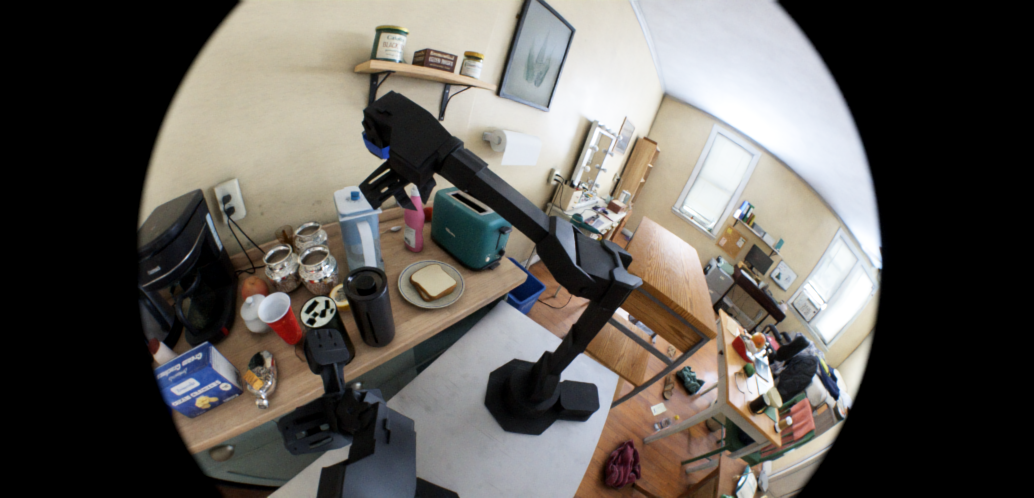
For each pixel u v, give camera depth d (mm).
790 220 1710
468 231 638
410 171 200
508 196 226
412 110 198
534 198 1619
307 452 122
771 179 1804
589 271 225
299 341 356
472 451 377
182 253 135
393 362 502
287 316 309
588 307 324
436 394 461
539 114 1102
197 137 155
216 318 240
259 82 232
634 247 948
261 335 315
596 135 1542
